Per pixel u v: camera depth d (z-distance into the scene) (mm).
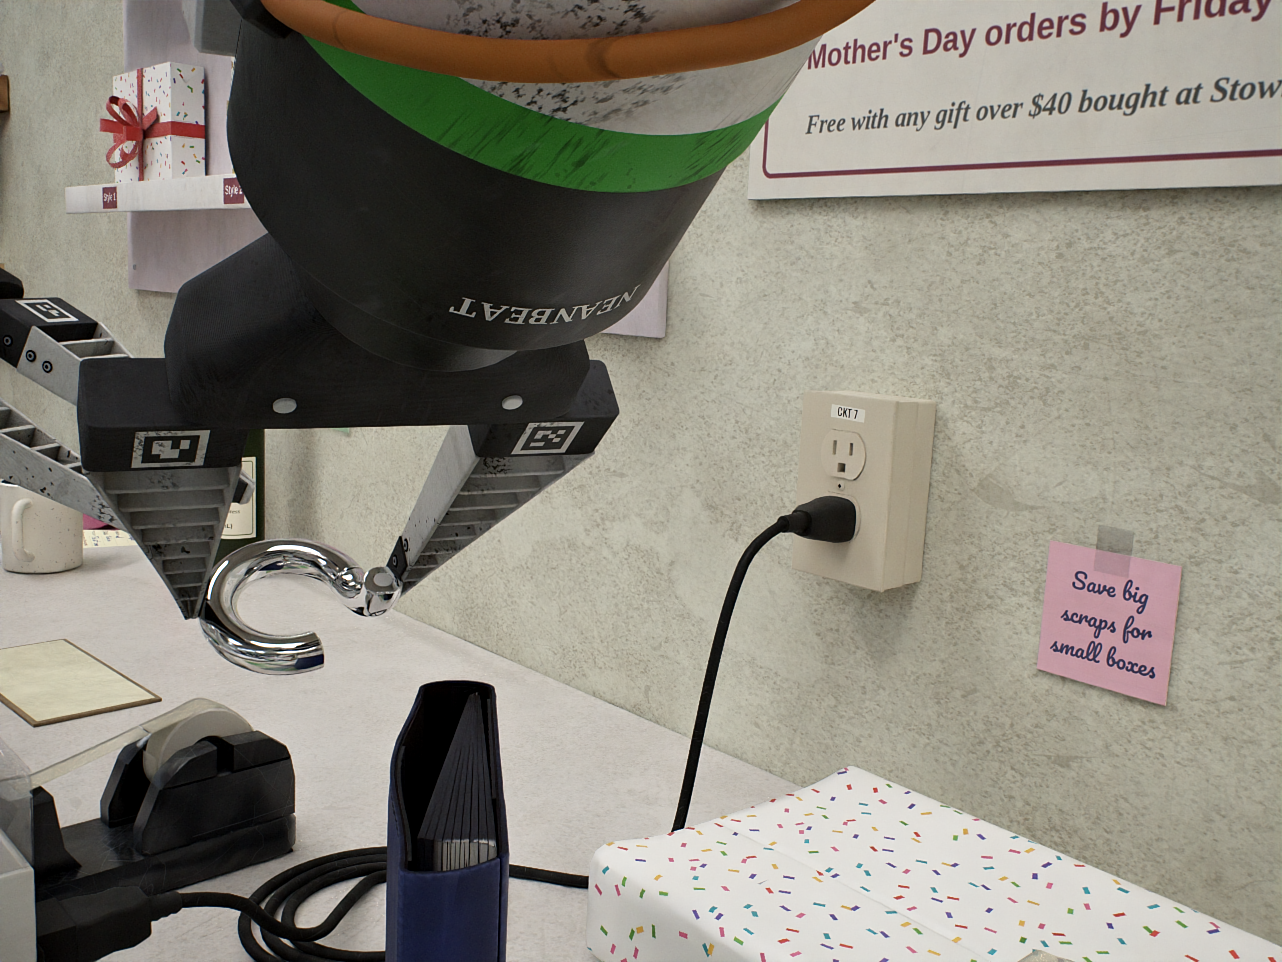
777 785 854
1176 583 647
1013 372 713
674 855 612
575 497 1025
